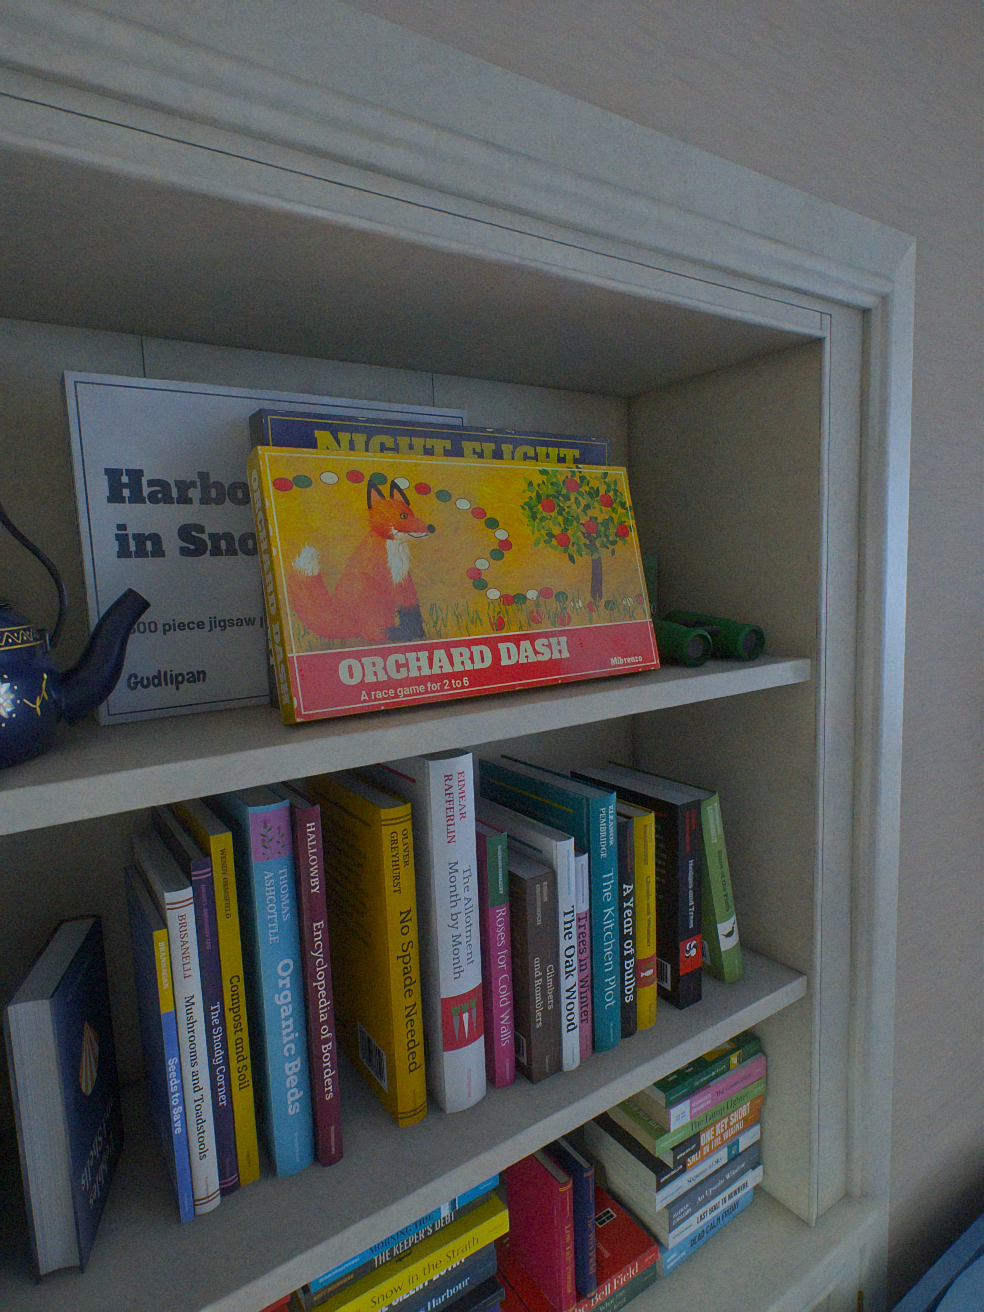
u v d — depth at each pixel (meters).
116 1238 0.588
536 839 0.761
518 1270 0.859
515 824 0.791
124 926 0.757
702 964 0.934
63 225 0.498
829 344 0.835
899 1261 1.115
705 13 0.697
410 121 0.516
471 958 0.705
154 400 0.627
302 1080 0.643
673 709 1.064
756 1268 0.901
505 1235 0.904
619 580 0.774
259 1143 0.681
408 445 0.706
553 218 0.605
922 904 1.068
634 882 0.805
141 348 0.725
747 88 0.737
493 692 0.671
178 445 0.640
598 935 0.774
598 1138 0.968
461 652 0.659
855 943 0.954
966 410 1.028
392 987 0.677
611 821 0.768
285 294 0.634
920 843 1.051
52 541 0.696
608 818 0.765
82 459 0.601
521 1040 0.754
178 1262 0.565
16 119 0.410
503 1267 0.863
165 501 0.637
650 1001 0.825
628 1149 0.924
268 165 0.486
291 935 0.627
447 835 0.679
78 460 0.599
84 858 0.732
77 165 0.428
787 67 0.767
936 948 1.103
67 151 0.420
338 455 0.622
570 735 1.069
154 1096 0.675
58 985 0.549
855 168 0.845
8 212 0.478
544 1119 0.697
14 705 0.477
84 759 0.507
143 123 0.444
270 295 0.635
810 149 0.798
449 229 0.562
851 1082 0.978
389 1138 0.680
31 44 0.400
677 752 1.066
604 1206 0.940
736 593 0.954
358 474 0.629
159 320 0.685
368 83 0.511
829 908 0.925
